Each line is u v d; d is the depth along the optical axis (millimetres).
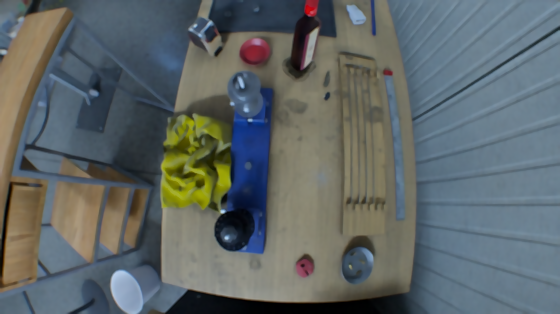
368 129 393
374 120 396
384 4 469
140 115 1339
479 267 270
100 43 557
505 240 220
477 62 296
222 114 416
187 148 392
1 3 1277
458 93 374
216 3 466
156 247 1188
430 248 452
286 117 413
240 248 255
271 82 426
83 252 727
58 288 1100
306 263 362
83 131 1336
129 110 1349
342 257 368
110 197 990
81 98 1392
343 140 396
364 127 394
